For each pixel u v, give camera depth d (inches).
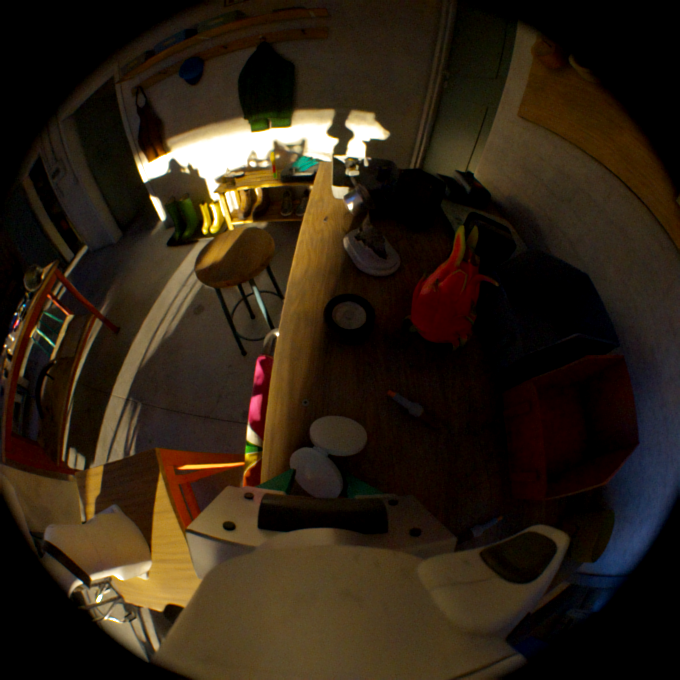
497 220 17.74
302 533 2.43
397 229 15.99
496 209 21.00
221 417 40.27
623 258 6.26
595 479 4.20
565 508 6.71
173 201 55.15
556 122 6.60
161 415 38.74
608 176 4.70
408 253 14.69
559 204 11.76
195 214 63.90
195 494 32.38
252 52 19.06
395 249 14.78
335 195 17.36
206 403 41.23
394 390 10.25
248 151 48.91
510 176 17.52
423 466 8.68
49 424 20.54
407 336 11.61
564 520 6.02
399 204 15.48
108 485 9.95
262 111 34.95
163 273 57.53
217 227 64.99
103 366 41.72
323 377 10.38
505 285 12.36
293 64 25.14
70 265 64.43
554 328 12.64
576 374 8.12
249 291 54.66
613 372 7.20
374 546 2.33
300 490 8.04
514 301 13.36
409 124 41.38
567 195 10.35
